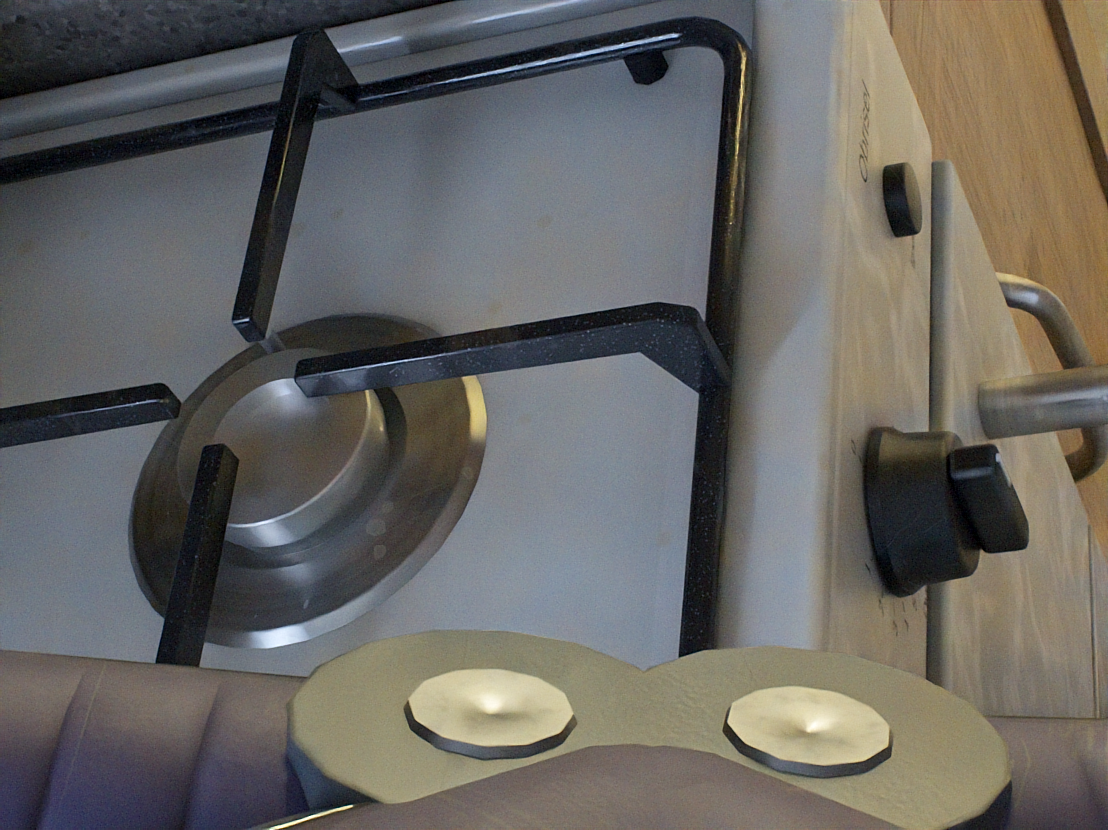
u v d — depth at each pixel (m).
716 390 0.549
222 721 0.110
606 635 0.541
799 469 0.538
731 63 0.609
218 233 0.671
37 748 0.109
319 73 0.639
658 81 0.638
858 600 0.547
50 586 0.616
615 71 0.647
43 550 0.625
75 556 0.619
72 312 0.675
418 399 0.600
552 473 0.574
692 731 0.111
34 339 0.675
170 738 0.109
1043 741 0.114
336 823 0.101
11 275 0.695
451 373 0.557
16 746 0.108
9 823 0.107
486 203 0.637
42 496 0.637
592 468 0.570
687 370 0.547
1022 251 1.073
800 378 0.553
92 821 0.107
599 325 0.538
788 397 0.551
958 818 0.105
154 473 0.621
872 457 0.568
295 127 0.621
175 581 0.542
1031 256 1.094
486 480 0.581
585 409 0.582
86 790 0.107
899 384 0.618
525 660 0.117
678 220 0.606
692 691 0.115
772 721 0.112
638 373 0.582
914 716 0.114
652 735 0.111
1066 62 1.284
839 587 0.533
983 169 1.008
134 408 0.583
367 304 0.632
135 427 0.639
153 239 0.680
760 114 0.607
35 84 0.739
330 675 0.114
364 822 0.101
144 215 0.688
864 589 0.554
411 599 0.568
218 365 0.640
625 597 0.545
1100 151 1.339
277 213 0.605
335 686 0.113
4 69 0.734
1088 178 1.313
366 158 0.665
